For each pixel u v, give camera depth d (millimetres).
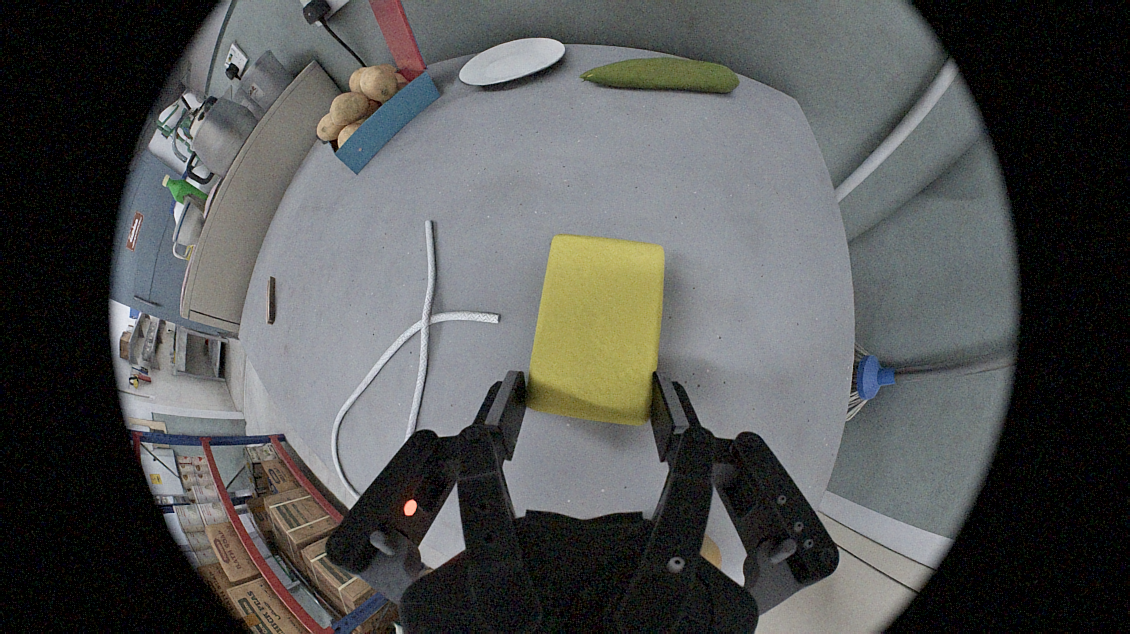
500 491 53
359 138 193
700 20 156
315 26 123
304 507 566
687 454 65
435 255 175
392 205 195
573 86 208
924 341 127
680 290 148
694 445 68
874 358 225
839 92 130
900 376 153
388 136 223
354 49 215
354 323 171
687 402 94
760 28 127
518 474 133
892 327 214
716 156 170
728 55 187
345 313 175
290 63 172
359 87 172
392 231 187
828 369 120
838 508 194
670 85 182
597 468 129
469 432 77
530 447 136
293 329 183
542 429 139
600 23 203
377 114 191
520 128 197
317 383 164
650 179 169
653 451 128
